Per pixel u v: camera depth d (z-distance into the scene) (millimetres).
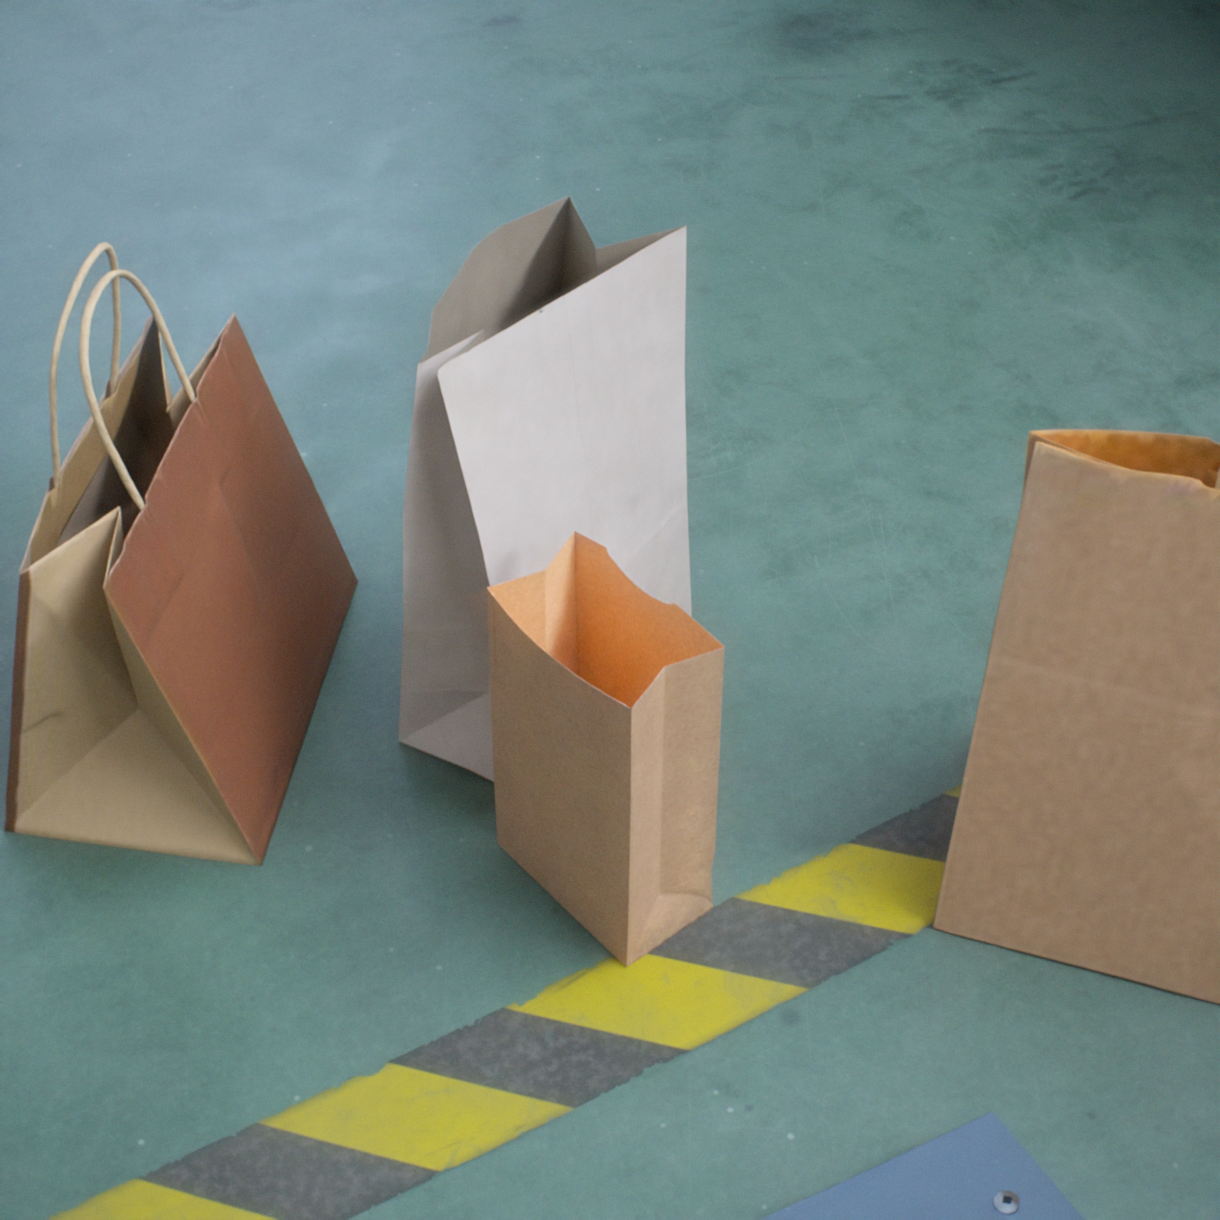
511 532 1116
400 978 1122
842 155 1733
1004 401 1489
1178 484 994
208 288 1596
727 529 1388
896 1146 1044
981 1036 1093
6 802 1179
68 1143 1042
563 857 1122
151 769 1185
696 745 1059
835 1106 1062
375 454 1446
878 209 1672
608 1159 1040
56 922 1147
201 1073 1075
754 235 1643
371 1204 1018
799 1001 1111
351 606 1335
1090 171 1719
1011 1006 1107
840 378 1508
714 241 1637
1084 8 1938
